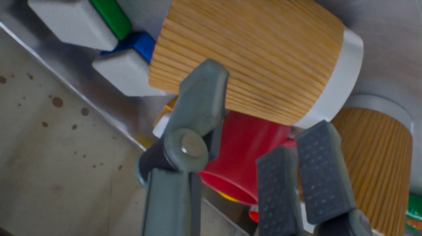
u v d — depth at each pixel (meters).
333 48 0.176
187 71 0.176
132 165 0.572
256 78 0.176
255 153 0.343
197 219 0.081
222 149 0.349
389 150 0.230
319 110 0.189
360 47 0.187
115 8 0.327
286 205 0.138
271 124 0.358
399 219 0.212
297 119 0.198
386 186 0.217
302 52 0.173
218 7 0.160
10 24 0.365
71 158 0.479
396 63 0.221
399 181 0.223
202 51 0.168
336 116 0.267
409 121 0.256
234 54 0.168
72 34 0.348
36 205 0.444
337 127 0.255
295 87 0.178
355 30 0.215
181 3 0.156
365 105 0.257
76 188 0.492
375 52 0.222
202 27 0.161
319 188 0.129
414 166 0.320
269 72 0.173
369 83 0.252
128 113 0.521
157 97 0.512
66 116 0.464
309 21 0.174
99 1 0.309
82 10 0.296
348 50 0.181
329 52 0.175
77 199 0.496
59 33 0.365
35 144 0.433
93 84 0.465
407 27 0.191
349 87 0.181
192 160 0.090
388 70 0.230
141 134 0.548
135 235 0.599
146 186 0.096
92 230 0.524
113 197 0.549
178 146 0.089
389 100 0.256
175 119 0.105
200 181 0.089
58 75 0.423
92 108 0.477
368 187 0.213
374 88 0.254
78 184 0.494
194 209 0.082
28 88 0.415
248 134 0.350
